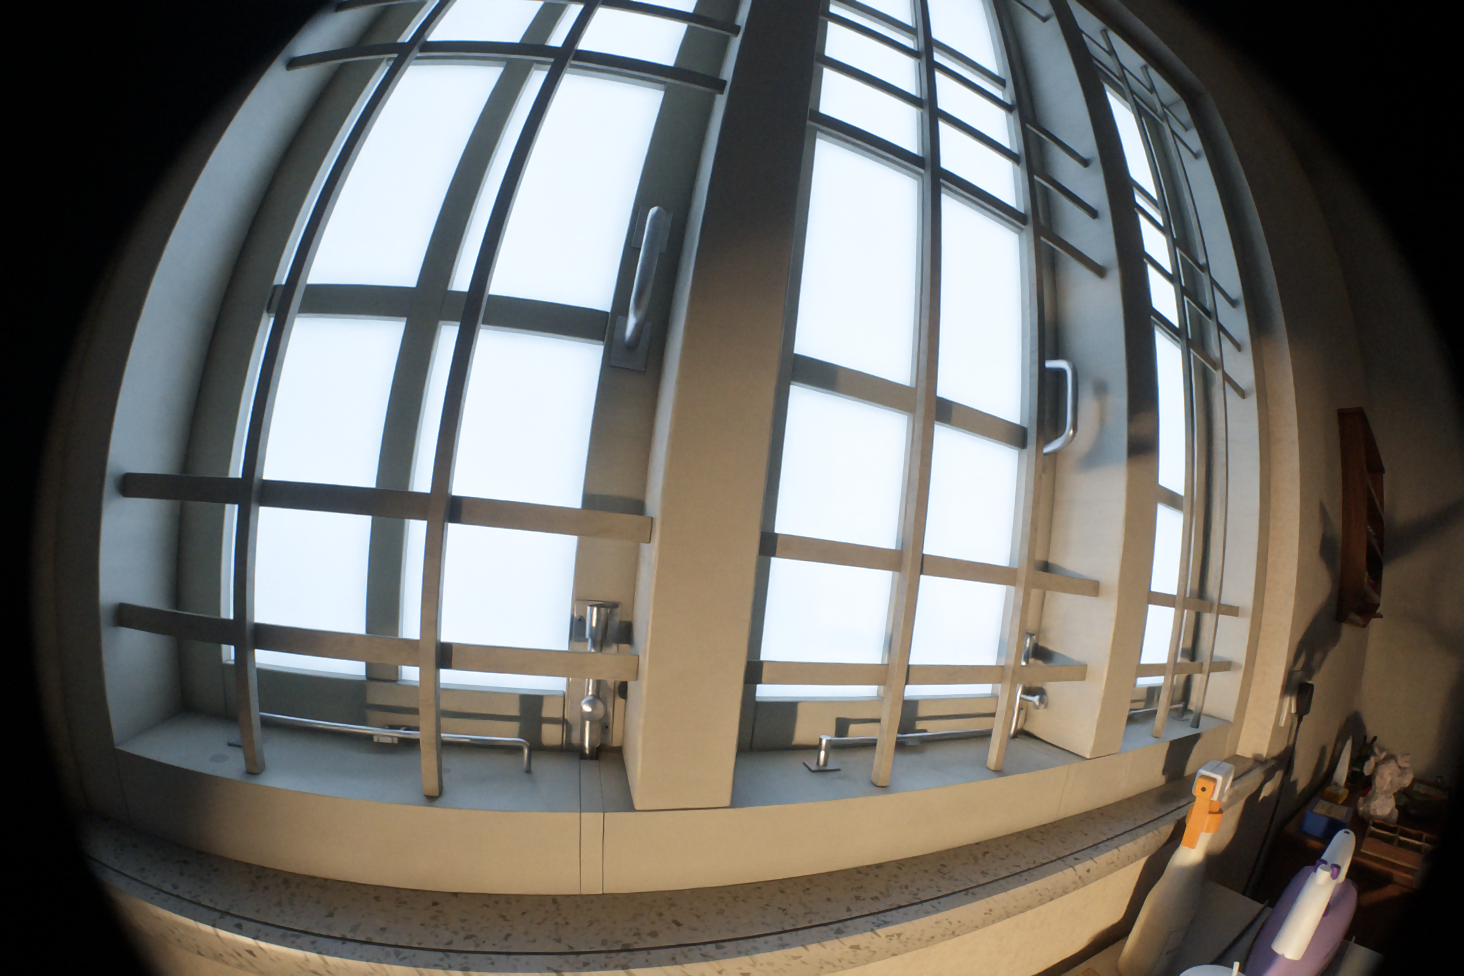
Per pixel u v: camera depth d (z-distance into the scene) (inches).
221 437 9.35
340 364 10.89
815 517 16.14
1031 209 14.16
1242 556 22.36
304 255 7.44
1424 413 28.59
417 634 12.36
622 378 13.24
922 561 13.79
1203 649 24.38
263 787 7.71
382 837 8.76
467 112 10.89
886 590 17.29
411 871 9.00
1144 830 14.73
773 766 14.37
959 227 17.38
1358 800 25.35
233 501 7.82
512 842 9.79
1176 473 23.87
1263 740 21.25
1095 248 16.35
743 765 14.22
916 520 13.15
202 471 9.20
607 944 8.86
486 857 9.60
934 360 13.00
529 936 8.59
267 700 10.41
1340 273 35.26
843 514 16.47
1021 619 14.86
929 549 17.79
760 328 10.77
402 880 8.92
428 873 9.14
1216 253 21.81
